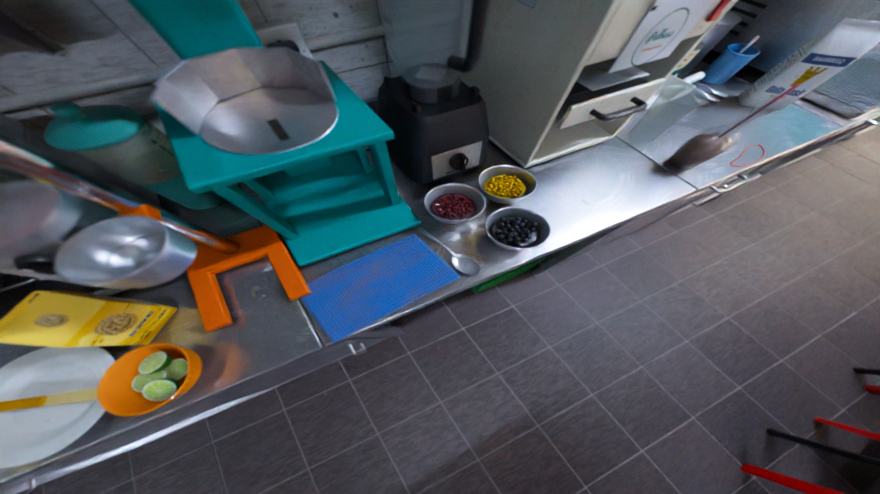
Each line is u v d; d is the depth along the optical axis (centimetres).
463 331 125.7
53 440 34.5
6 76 37.1
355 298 44.9
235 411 109.8
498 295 134.3
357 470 101.0
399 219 50.0
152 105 46.9
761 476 96.5
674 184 58.0
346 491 98.1
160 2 26.2
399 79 46.7
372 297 45.0
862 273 141.6
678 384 115.8
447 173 55.0
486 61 49.2
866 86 71.6
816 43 57.5
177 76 27.7
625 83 48.8
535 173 59.2
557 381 116.0
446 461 102.6
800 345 123.9
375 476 100.2
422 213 53.8
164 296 45.2
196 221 52.5
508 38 42.6
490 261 48.8
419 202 55.1
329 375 116.4
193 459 102.3
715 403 112.6
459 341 123.6
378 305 44.3
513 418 109.3
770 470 102.0
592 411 110.7
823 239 151.4
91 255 27.5
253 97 33.0
